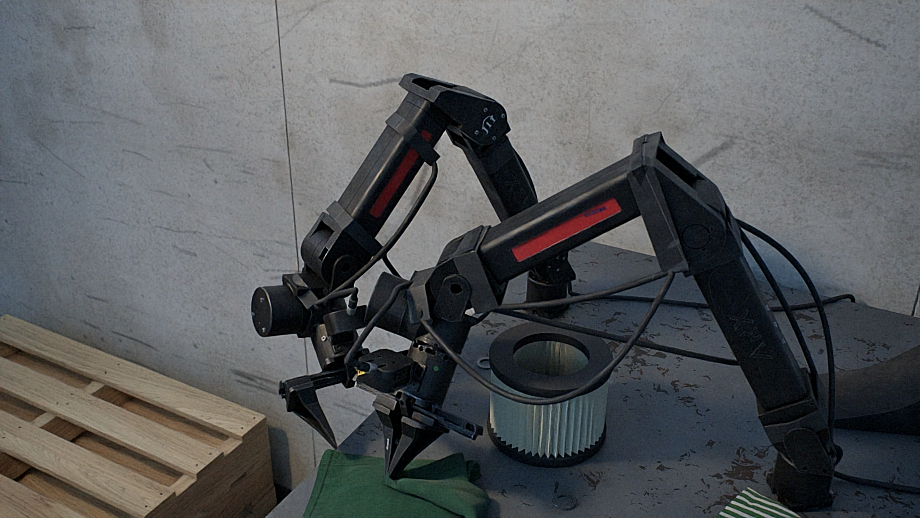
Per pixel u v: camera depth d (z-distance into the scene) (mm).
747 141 1444
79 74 2142
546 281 1350
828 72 1344
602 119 1549
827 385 1193
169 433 2153
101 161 2234
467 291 960
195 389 2309
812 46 1340
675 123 1489
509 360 1072
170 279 2292
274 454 2380
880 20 1283
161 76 2015
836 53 1329
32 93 2255
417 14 1639
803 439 954
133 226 2277
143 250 2296
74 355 2441
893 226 1389
